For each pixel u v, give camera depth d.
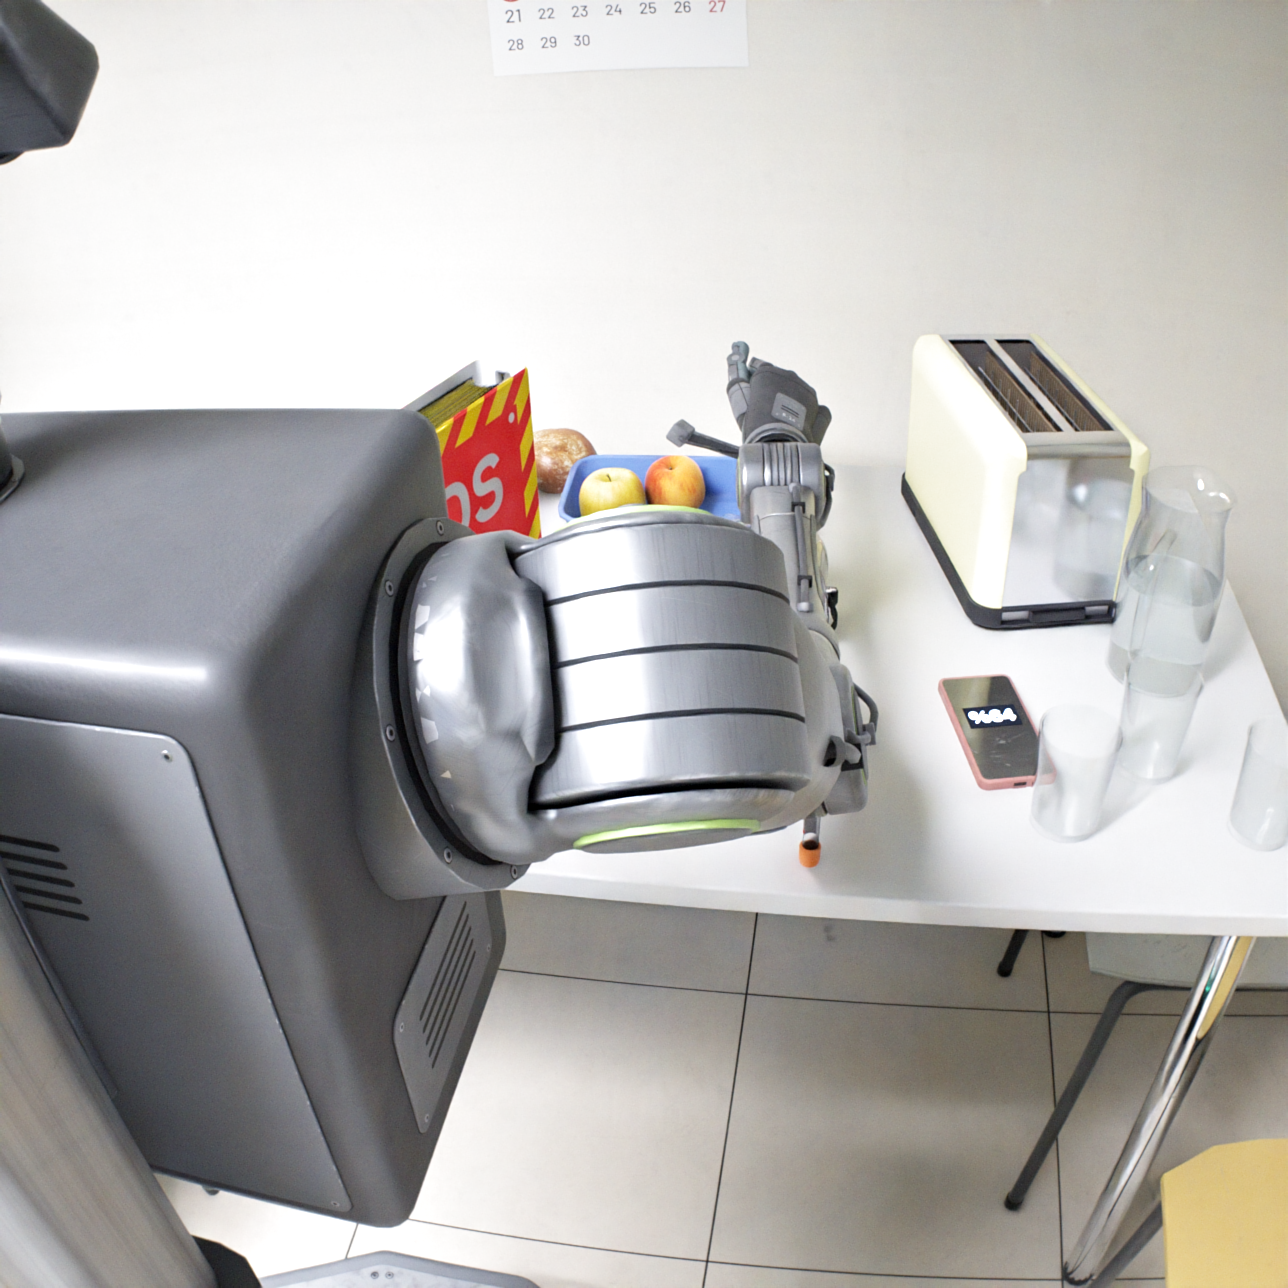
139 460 0.438
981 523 1.180
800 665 0.481
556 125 1.395
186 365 1.661
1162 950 1.227
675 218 1.439
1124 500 1.150
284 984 0.391
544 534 1.433
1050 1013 1.713
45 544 0.389
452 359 1.595
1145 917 0.909
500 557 0.427
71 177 1.516
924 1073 1.647
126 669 0.331
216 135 1.458
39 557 0.382
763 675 0.419
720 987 1.804
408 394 1.635
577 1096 1.652
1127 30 1.201
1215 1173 0.993
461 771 0.402
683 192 1.418
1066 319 1.418
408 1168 0.480
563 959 1.864
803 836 0.964
